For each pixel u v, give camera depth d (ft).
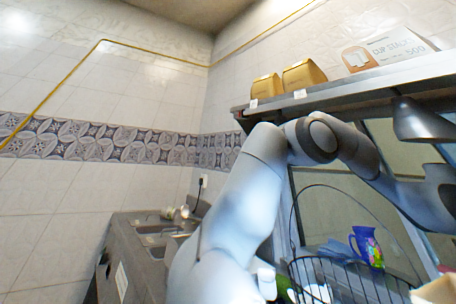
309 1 4.915
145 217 3.934
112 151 4.858
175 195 4.879
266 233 0.942
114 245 3.216
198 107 6.958
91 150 4.669
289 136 1.389
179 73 7.584
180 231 3.305
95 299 3.279
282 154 1.238
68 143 4.550
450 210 1.238
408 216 1.430
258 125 1.453
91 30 6.938
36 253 3.359
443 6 2.457
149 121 5.792
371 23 3.169
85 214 3.934
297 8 5.208
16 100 4.616
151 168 5.017
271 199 1.017
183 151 5.688
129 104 5.843
